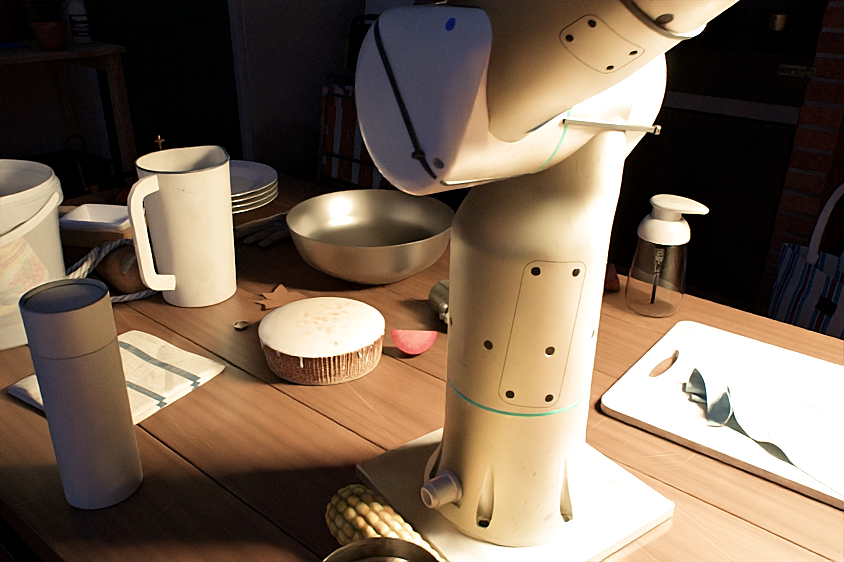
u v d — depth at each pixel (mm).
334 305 926
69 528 657
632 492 684
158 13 3335
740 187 2494
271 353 869
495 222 544
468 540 627
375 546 488
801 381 866
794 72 2261
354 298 1076
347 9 4106
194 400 837
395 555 489
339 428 791
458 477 639
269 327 889
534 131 470
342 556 479
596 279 560
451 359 615
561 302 547
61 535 650
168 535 650
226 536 649
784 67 2284
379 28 465
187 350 937
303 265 1182
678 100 2528
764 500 698
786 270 2323
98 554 630
